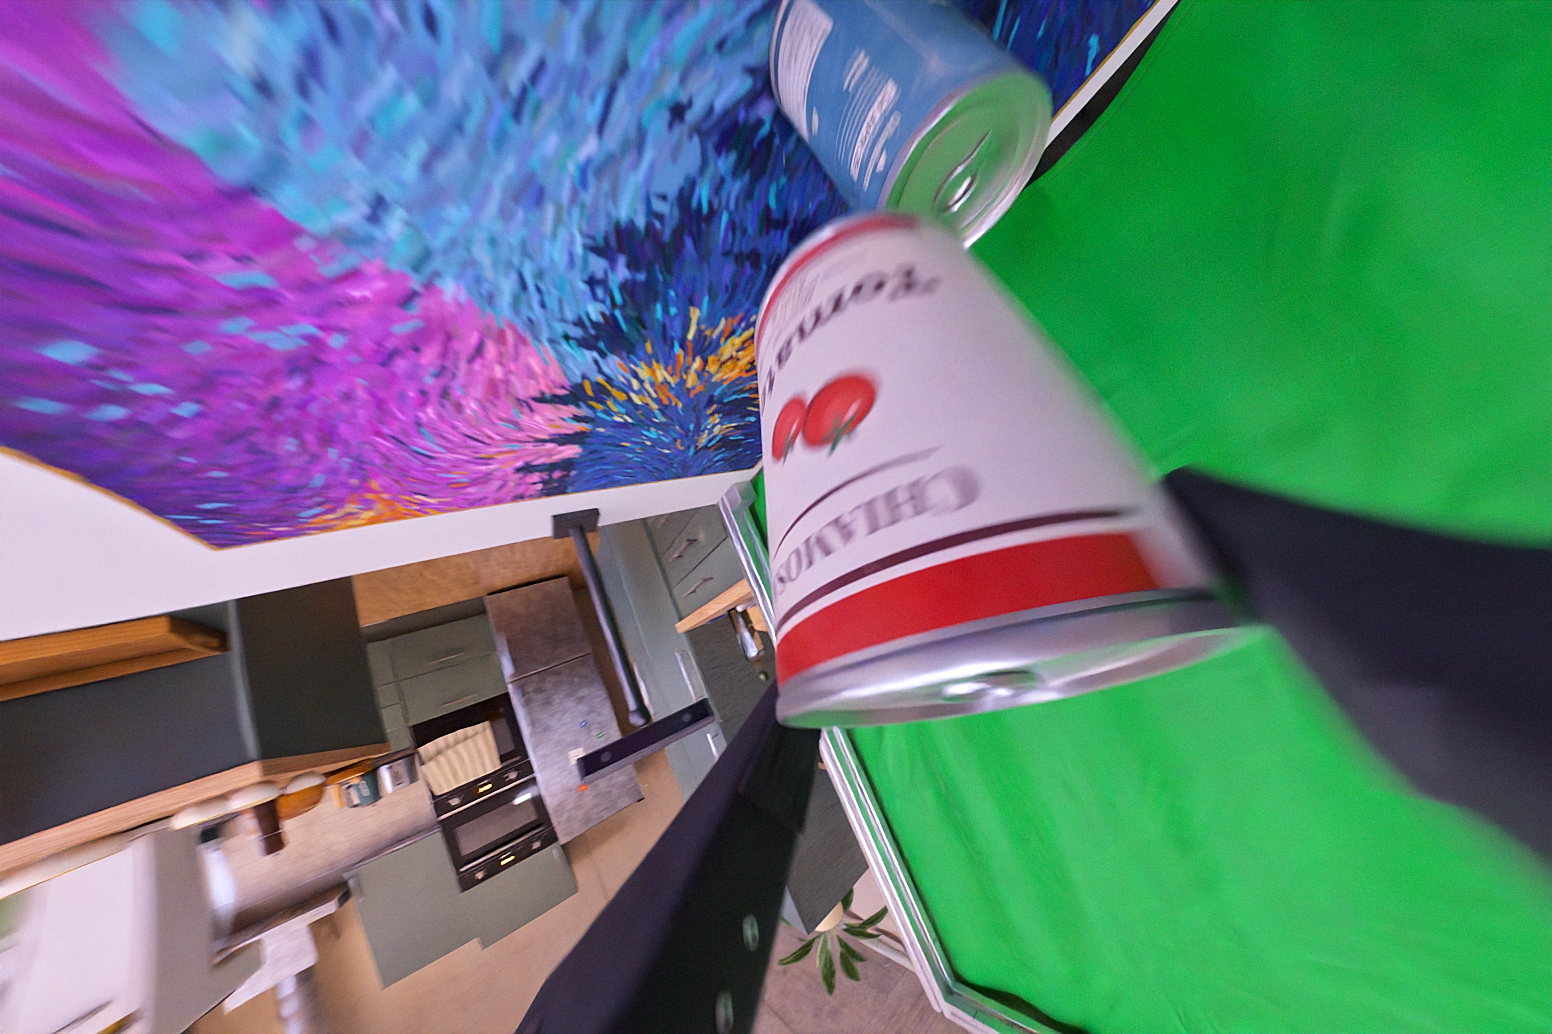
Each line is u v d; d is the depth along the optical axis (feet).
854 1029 4.887
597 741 8.504
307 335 0.544
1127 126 0.724
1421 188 0.444
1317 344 0.589
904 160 0.373
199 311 0.438
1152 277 0.780
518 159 0.483
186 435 0.566
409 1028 5.938
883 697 0.233
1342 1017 0.663
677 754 6.534
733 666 5.115
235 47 0.289
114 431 0.501
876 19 0.360
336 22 0.301
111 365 0.435
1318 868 0.664
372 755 3.643
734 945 0.166
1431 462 0.501
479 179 0.483
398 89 0.363
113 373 0.443
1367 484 0.576
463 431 0.906
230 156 0.340
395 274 0.537
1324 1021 0.682
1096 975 1.124
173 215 0.354
